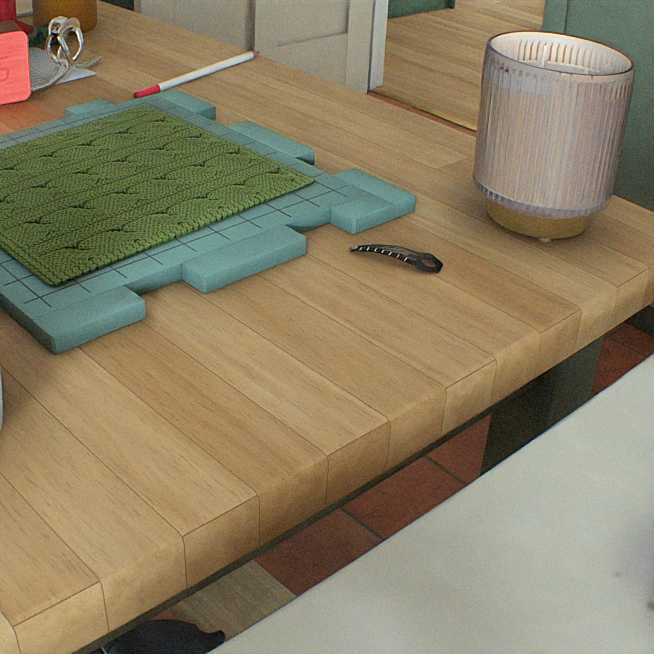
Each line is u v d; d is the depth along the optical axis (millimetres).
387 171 736
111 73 911
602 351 2092
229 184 664
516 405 745
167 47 987
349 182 687
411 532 445
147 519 416
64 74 884
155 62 942
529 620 401
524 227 647
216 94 867
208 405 486
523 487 474
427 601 410
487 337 549
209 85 887
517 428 752
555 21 1979
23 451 448
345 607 405
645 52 1856
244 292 578
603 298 598
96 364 510
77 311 530
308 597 409
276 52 3043
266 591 1198
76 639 388
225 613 1164
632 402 536
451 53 3899
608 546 440
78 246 581
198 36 1024
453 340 545
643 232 674
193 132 743
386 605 407
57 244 584
